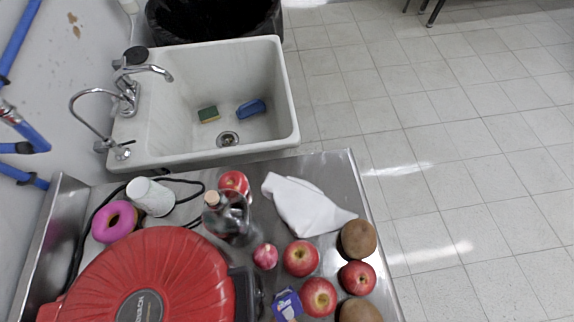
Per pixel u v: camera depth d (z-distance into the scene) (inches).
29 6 25.52
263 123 50.51
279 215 26.35
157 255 20.64
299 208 25.46
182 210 26.52
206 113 50.03
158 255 20.68
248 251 24.69
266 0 54.27
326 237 25.35
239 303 20.75
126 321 18.61
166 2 51.73
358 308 20.34
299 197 26.43
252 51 43.37
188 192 27.44
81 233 25.39
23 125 17.52
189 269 20.25
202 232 25.49
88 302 19.19
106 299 19.27
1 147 18.81
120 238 22.04
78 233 25.03
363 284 21.26
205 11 60.63
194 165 35.20
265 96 52.32
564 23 95.80
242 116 49.21
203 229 25.63
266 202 26.98
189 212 26.43
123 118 34.28
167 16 52.20
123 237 22.00
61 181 23.95
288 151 37.22
